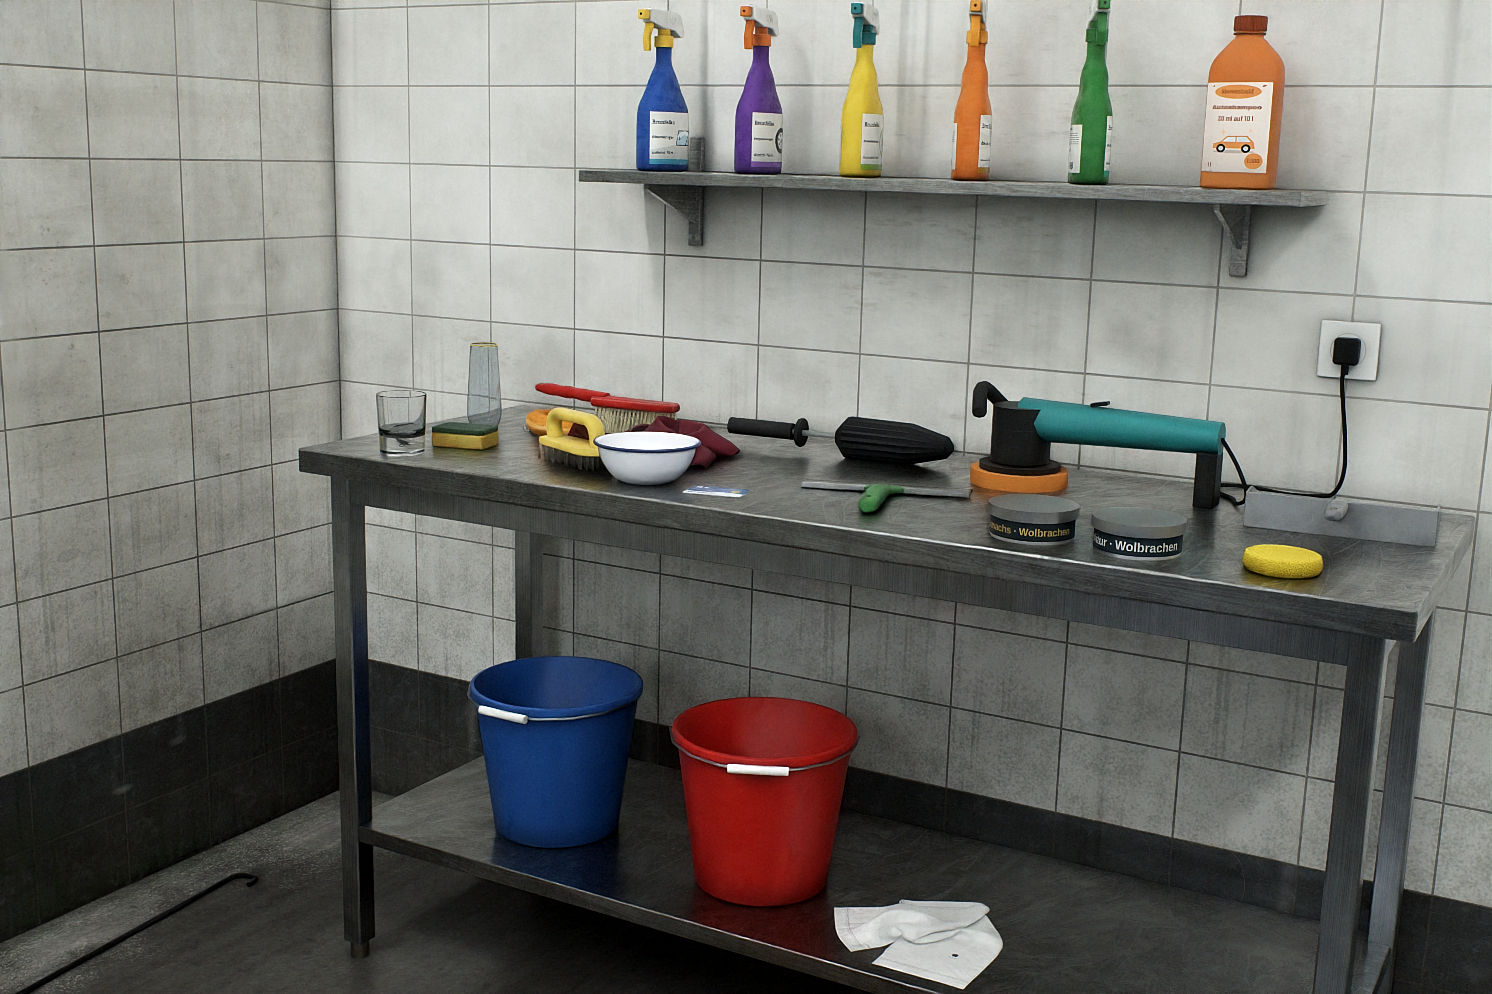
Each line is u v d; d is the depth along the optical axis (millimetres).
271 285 3209
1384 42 2312
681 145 2799
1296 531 2192
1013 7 2570
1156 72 2477
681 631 3083
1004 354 2673
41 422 2786
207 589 3159
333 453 2596
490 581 3296
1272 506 2200
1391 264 2356
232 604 3221
